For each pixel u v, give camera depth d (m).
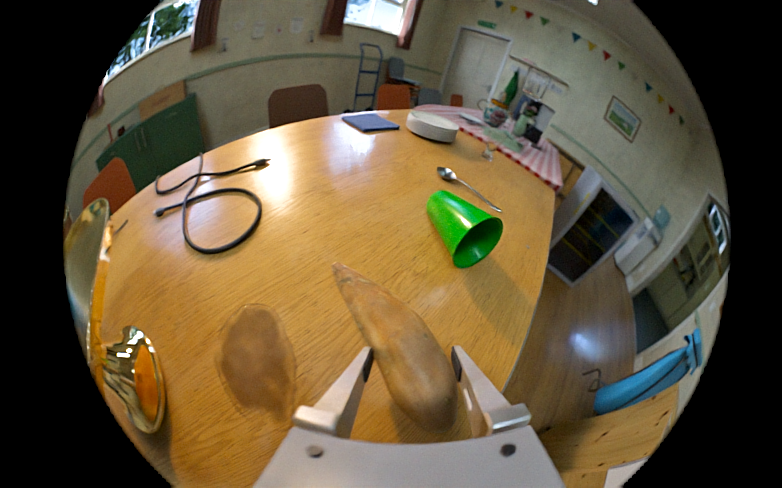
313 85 0.845
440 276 0.257
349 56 1.945
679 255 1.121
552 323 1.059
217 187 0.274
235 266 0.197
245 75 1.242
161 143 0.737
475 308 0.234
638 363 0.728
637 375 0.327
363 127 0.530
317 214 0.283
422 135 0.600
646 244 1.354
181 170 0.283
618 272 1.770
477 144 0.701
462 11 1.912
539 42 1.566
